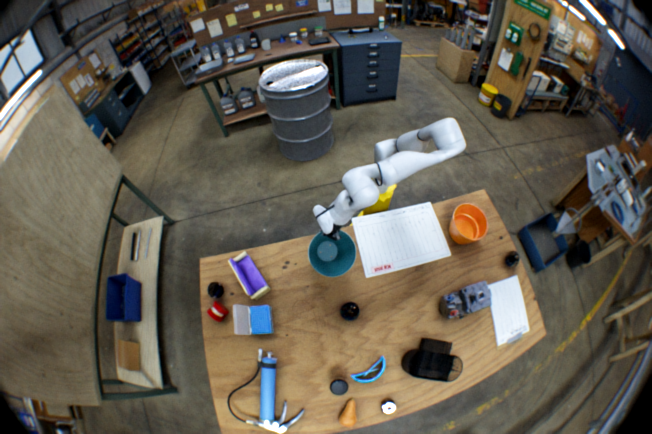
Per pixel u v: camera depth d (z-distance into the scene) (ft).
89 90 8.950
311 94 5.839
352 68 7.786
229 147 8.756
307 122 6.568
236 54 7.452
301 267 3.292
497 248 3.061
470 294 2.383
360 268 3.203
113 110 10.180
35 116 1.636
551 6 3.149
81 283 2.618
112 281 4.747
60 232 2.362
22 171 1.449
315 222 6.620
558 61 6.745
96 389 1.748
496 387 3.459
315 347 2.667
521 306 2.472
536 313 2.345
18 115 3.241
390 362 2.455
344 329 2.768
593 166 3.628
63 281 2.158
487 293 2.360
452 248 3.186
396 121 8.662
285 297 3.071
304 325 2.841
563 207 5.781
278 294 3.101
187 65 11.450
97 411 2.904
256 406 2.221
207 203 7.364
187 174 8.245
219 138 9.170
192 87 12.761
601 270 4.035
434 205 3.614
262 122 9.379
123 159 9.699
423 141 2.310
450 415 3.363
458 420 3.219
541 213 5.842
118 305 4.625
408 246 3.291
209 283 3.245
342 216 2.184
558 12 4.372
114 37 10.479
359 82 8.373
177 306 5.503
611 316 2.643
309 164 7.807
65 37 5.273
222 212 7.105
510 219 5.935
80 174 3.104
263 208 7.037
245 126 9.378
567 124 8.367
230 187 7.625
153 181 8.349
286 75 6.160
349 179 1.860
